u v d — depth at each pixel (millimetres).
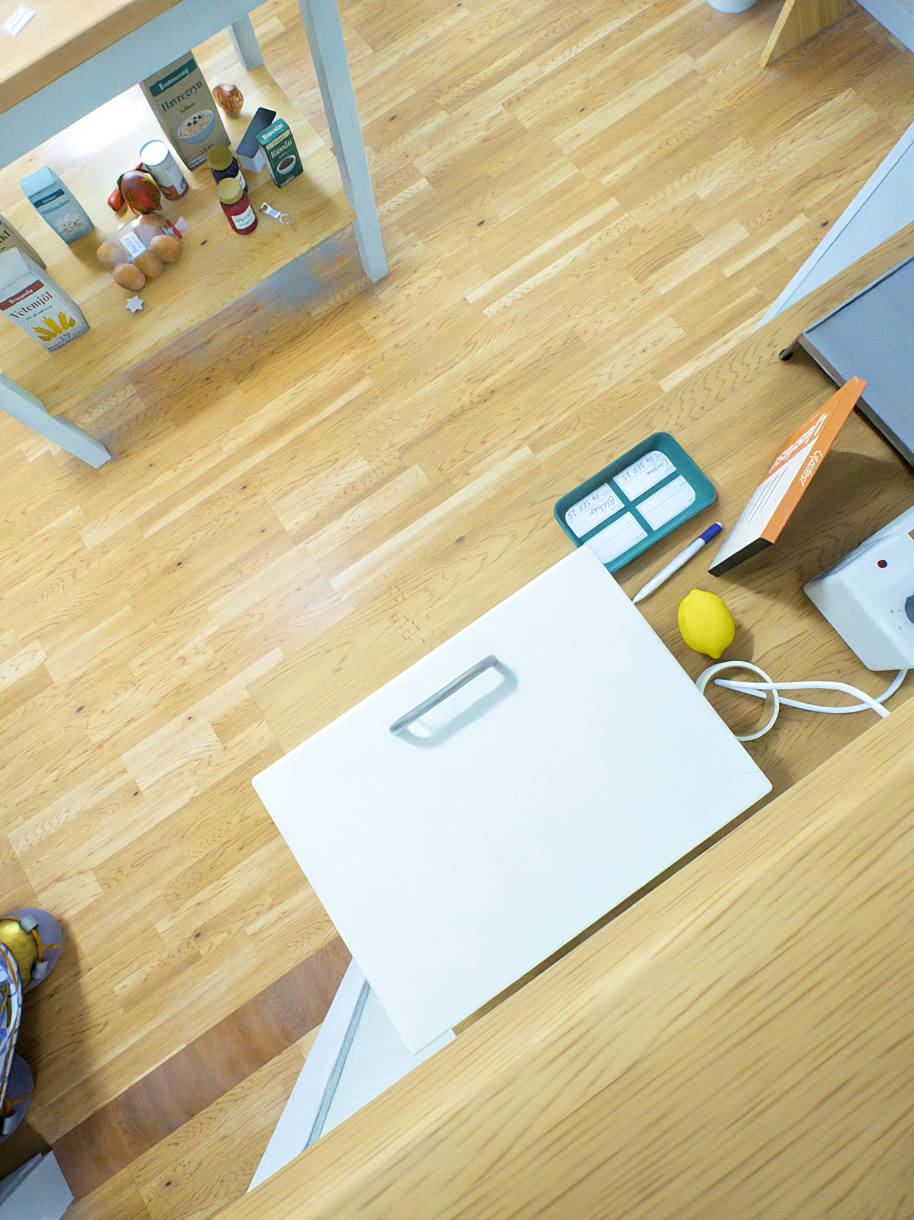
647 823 473
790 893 127
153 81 1355
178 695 1596
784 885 127
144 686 1606
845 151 1750
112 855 1534
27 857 1547
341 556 1634
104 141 1929
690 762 479
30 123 981
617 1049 124
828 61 1806
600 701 492
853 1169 117
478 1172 121
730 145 1778
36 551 1695
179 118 1446
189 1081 1425
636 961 127
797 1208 117
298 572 1634
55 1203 1358
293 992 1445
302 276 1794
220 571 1649
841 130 1763
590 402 1665
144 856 1528
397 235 1798
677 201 1757
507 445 1659
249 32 1543
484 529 692
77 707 1608
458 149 1837
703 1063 122
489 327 1725
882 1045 121
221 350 1768
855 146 1750
